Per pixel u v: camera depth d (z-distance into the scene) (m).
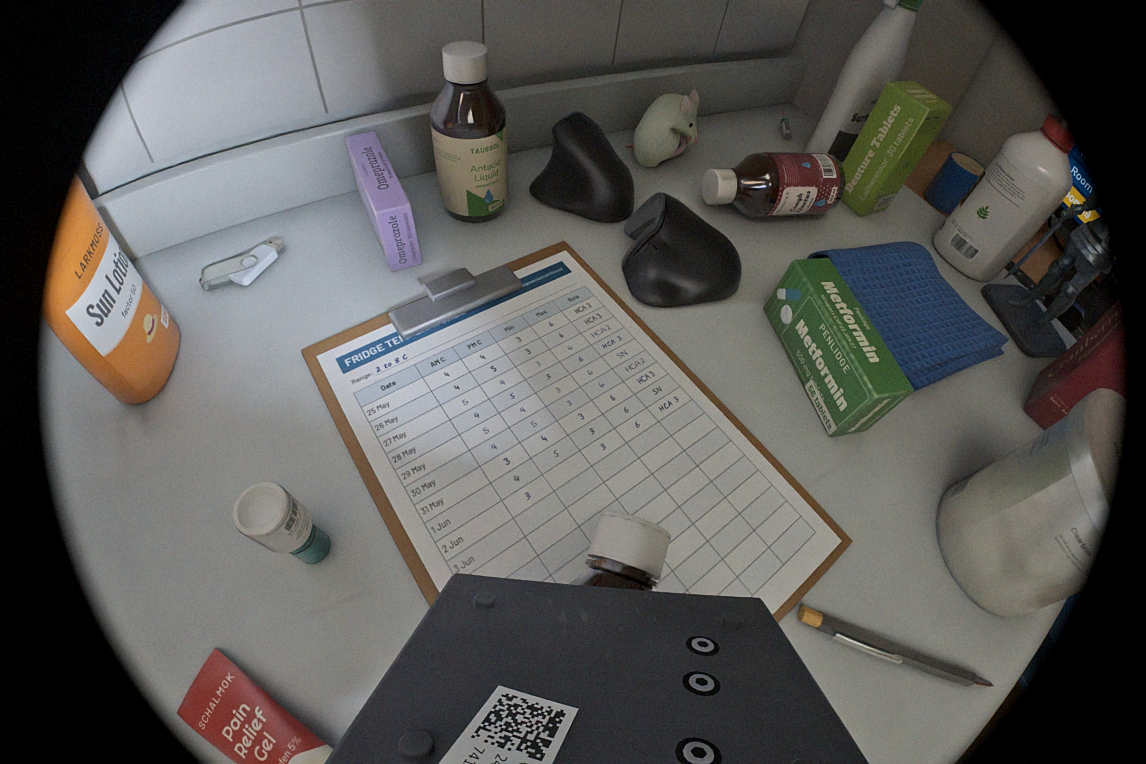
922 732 0.224
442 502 0.268
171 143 0.329
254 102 0.345
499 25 0.403
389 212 0.326
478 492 0.274
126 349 0.252
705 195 0.440
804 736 0.081
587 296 0.372
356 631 0.229
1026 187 0.371
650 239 0.363
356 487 0.271
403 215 0.334
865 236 0.472
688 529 0.276
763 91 0.593
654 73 0.496
